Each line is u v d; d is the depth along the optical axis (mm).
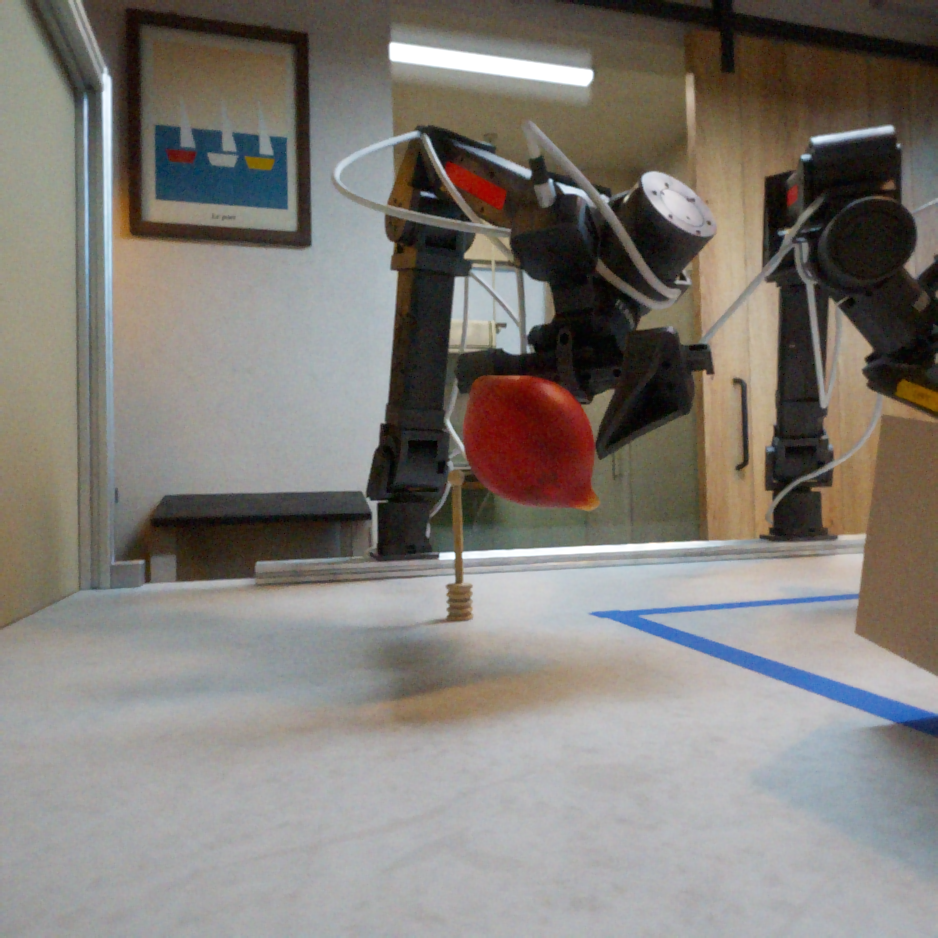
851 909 158
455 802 217
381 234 1632
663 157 3495
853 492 1877
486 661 397
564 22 1765
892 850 183
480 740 271
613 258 490
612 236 487
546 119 3155
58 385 695
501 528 3459
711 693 325
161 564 1371
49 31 675
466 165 662
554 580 751
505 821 204
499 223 616
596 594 643
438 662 397
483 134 3274
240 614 577
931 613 256
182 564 1460
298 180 1581
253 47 1565
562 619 522
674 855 183
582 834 195
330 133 1610
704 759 247
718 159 1806
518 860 182
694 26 1858
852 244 547
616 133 3293
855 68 1923
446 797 221
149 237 1506
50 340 671
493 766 245
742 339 1807
